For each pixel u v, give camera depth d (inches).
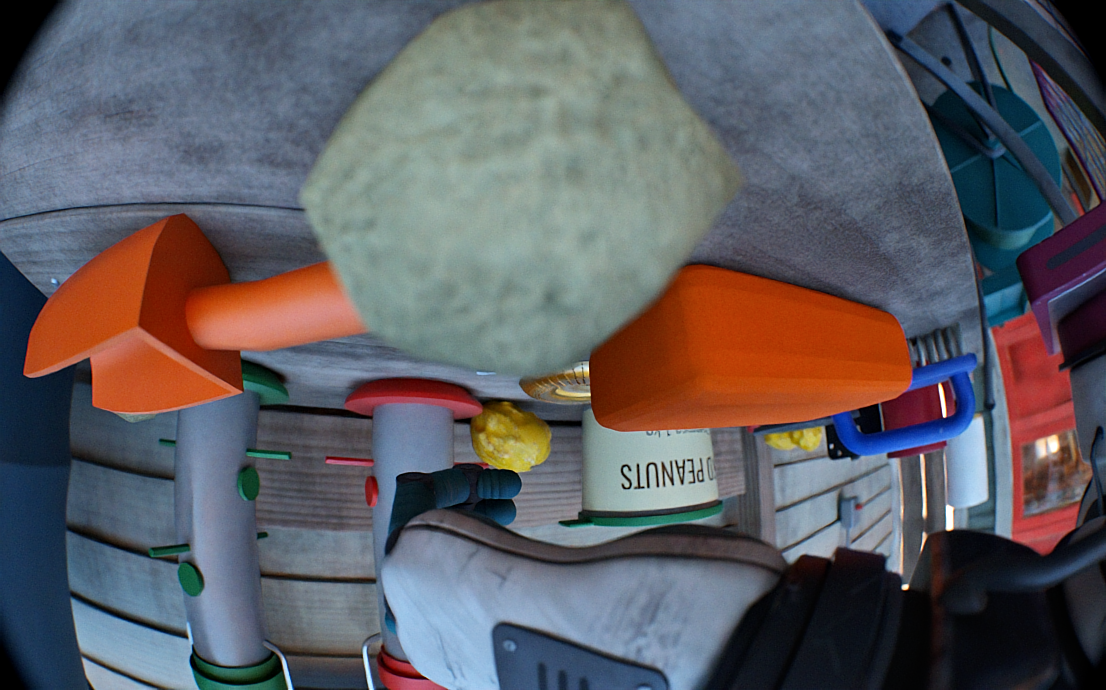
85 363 10.66
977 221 16.65
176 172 2.26
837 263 4.90
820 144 2.74
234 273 4.32
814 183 3.30
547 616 2.77
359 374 9.97
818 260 4.87
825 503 38.54
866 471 47.93
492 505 6.68
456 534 3.48
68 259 2.36
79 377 10.29
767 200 3.70
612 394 6.52
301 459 14.93
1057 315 3.78
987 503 39.10
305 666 13.61
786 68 2.02
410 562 3.38
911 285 5.34
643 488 13.01
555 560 3.16
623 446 13.74
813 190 3.41
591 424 15.11
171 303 2.58
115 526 10.04
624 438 13.80
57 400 4.66
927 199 3.04
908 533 52.51
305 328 3.40
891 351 5.71
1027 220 11.75
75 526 7.99
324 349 7.83
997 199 14.13
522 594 2.94
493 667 2.92
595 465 14.45
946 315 6.67
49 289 2.60
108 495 10.18
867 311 5.81
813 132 2.61
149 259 2.16
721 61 2.10
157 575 10.77
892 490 53.71
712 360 4.41
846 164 2.91
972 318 6.73
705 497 13.17
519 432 12.90
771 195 3.60
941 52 15.77
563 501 20.45
